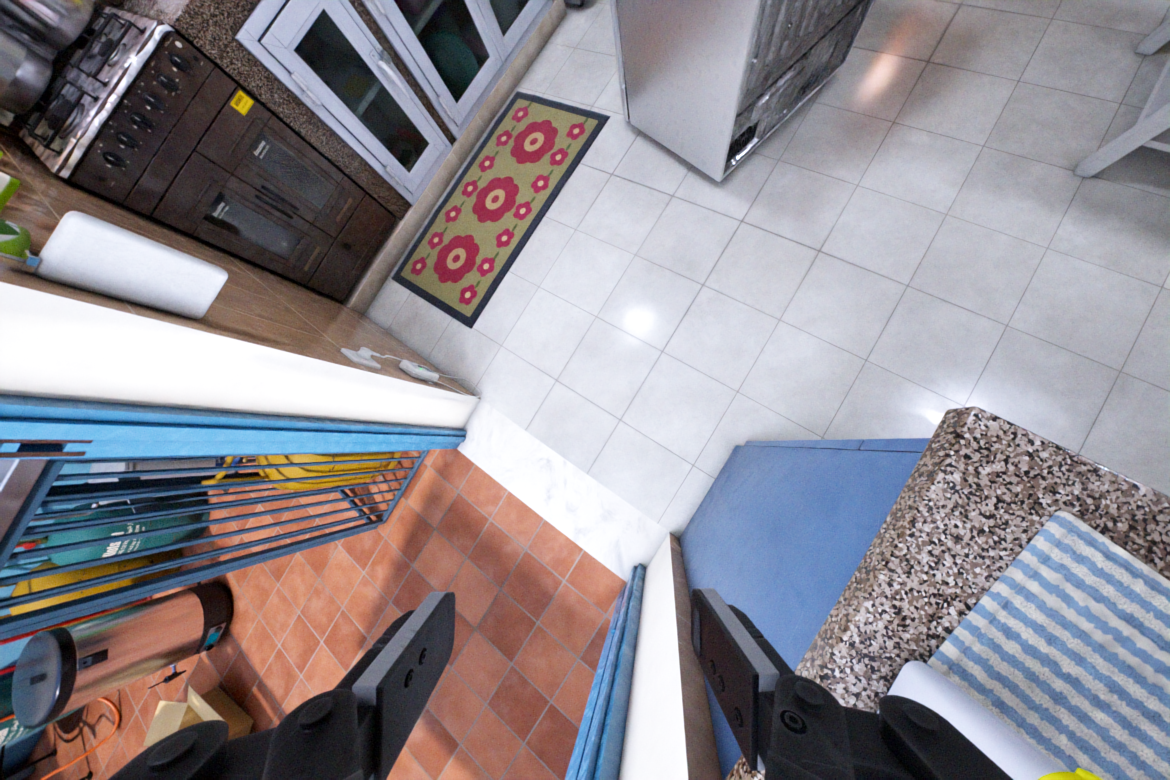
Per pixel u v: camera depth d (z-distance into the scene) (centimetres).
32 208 53.9
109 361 43.6
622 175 138.2
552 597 114.1
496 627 116.8
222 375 55.9
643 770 34.9
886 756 5.1
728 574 55.0
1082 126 99.8
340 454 109.4
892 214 109.5
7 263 37.2
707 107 101.5
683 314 121.0
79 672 103.6
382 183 137.0
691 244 125.2
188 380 52.2
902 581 23.8
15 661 142.2
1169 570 20.2
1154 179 92.6
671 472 112.2
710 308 119.0
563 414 125.2
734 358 113.9
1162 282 88.0
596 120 146.5
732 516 70.6
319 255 130.6
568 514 118.0
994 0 113.7
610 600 109.4
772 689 6.4
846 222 112.8
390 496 137.2
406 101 126.3
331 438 77.9
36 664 102.3
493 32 138.9
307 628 135.8
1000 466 23.6
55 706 98.8
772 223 119.1
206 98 86.6
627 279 128.9
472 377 137.8
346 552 137.7
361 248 143.2
